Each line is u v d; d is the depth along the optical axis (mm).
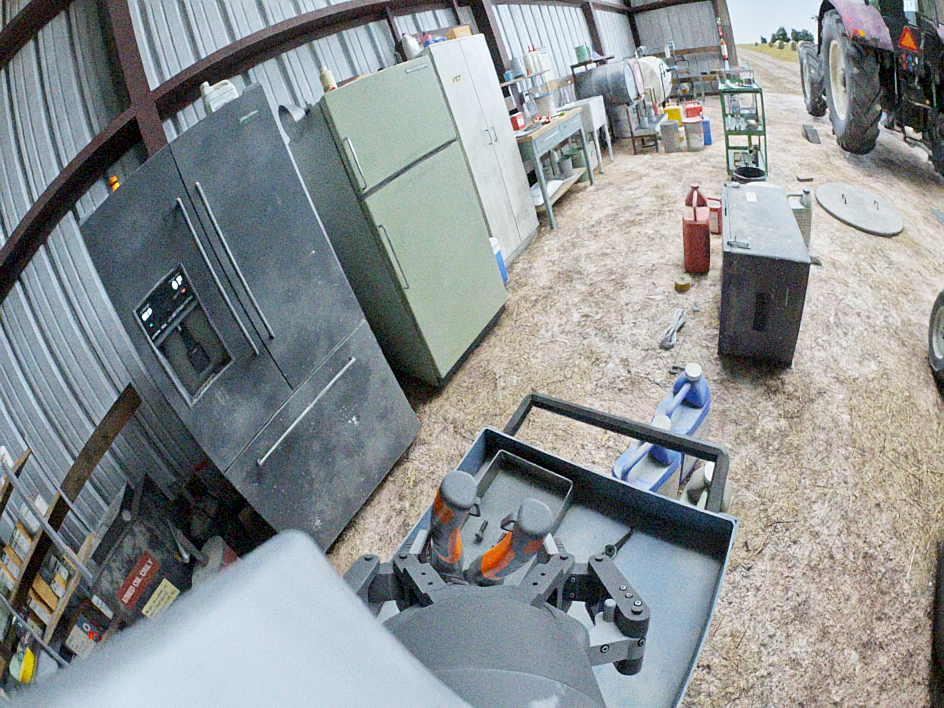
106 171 1077
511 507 514
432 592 117
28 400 723
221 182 980
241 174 1035
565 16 4536
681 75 6929
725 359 1439
